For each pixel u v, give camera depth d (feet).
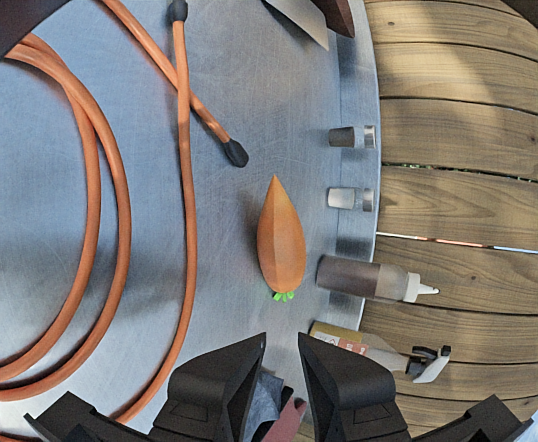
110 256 0.281
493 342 0.827
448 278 1.086
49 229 0.198
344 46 1.188
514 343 0.696
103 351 0.258
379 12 1.049
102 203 0.265
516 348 0.672
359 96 1.209
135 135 0.295
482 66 0.731
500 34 0.520
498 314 0.843
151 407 0.324
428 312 1.167
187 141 0.355
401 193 1.241
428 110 1.053
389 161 1.261
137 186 0.312
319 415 0.217
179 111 0.331
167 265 0.376
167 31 0.289
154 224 0.347
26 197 0.166
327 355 0.251
